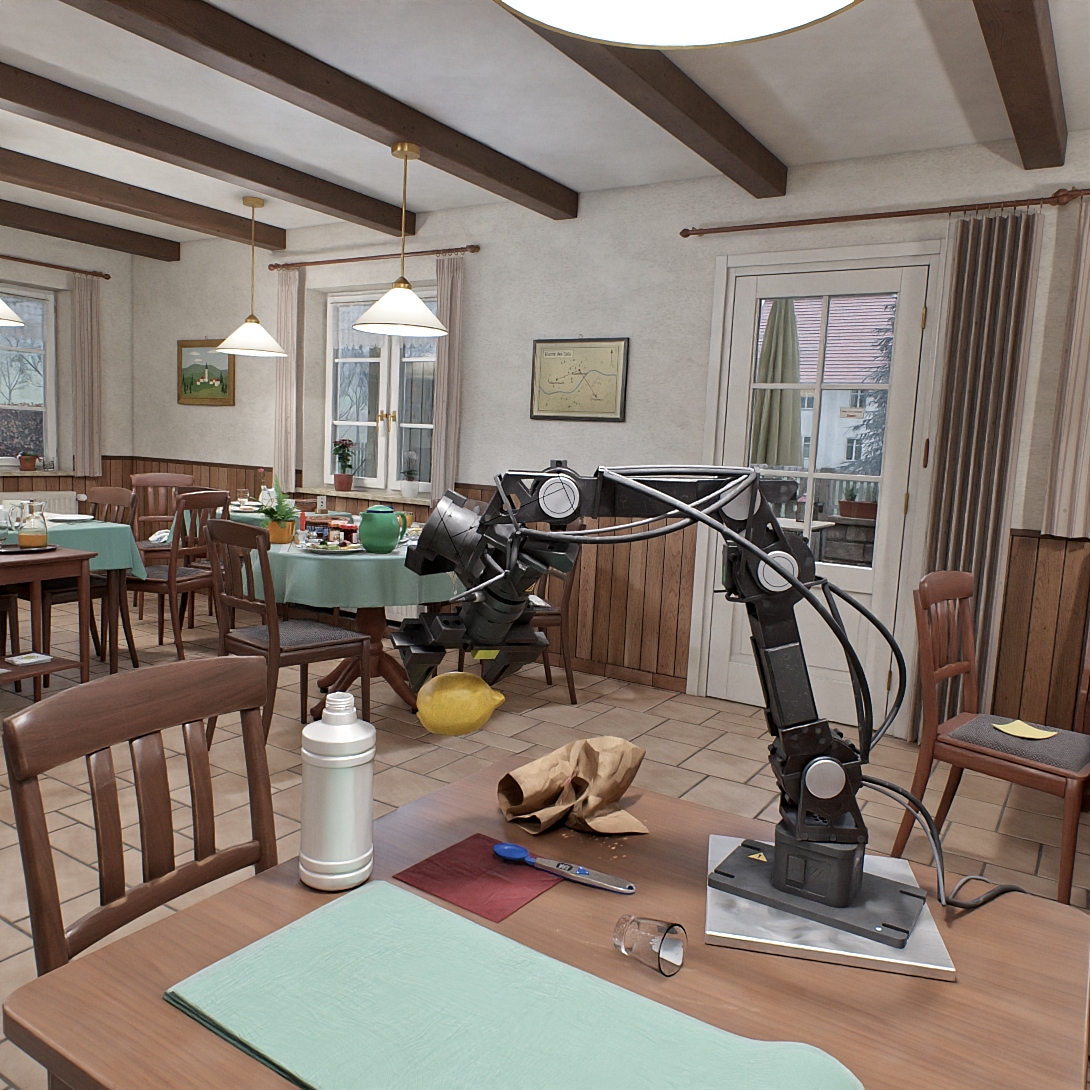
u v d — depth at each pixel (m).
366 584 3.555
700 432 4.438
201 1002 0.767
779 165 4.016
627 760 1.209
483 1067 0.706
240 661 1.355
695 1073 0.708
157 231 6.155
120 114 3.730
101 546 4.184
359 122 3.420
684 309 4.437
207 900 0.946
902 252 3.865
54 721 1.097
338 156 4.281
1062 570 3.636
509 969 0.835
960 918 0.984
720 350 4.338
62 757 1.104
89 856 2.570
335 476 5.796
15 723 1.045
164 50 3.160
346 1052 0.714
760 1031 0.776
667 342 4.498
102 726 1.162
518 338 4.977
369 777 0.985
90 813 2.851
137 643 5.066
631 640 4.725
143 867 1.220
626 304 4.606
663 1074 0.707
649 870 1.061
